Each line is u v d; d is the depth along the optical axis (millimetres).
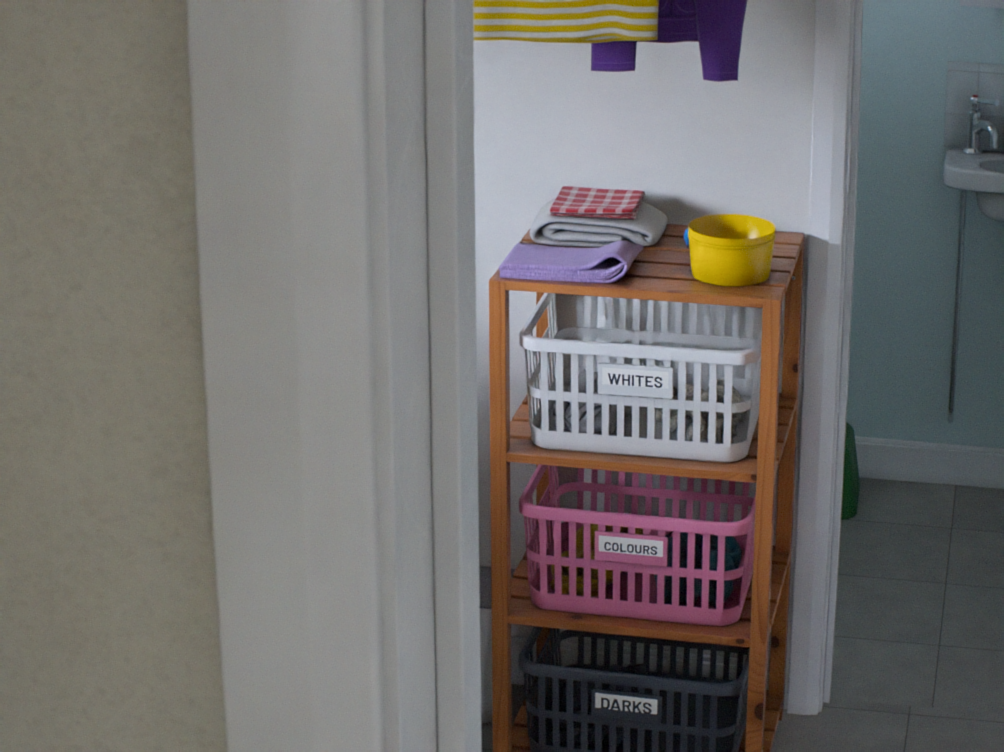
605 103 3961
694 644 4202
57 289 806
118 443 821
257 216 758
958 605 4688
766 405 3627
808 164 3907
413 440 821
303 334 769
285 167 750
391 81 757
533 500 4253
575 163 4011
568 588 3914
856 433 5342
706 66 3577
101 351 810
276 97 742
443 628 871
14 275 808
